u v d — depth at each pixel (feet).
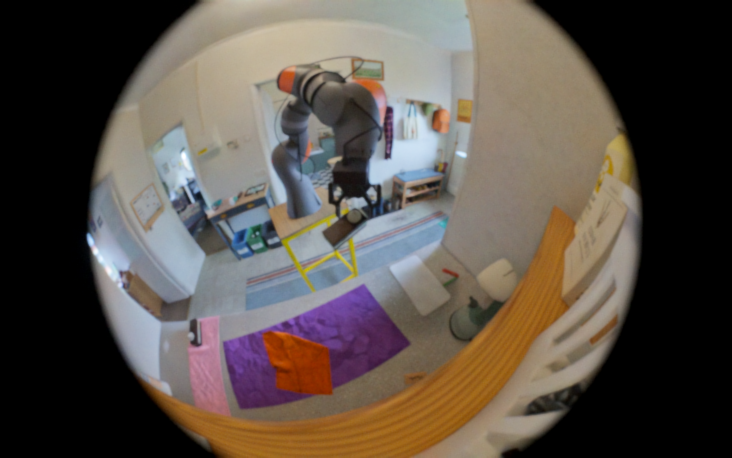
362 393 0.877
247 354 1.038
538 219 0.838
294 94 1.267
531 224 0.918
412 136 6.829
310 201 2.941
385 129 6.178
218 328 1.180
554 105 0.335
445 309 1.497
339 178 0.950
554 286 0.241
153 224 2.332
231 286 4.635
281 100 9.864
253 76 2.976
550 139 0.519
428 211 7.922
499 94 0.751
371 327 1.431
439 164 8.174
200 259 5.303
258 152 4.791
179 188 7.714
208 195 4.447
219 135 3.595
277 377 0.914
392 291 1.760
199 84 1.887
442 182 8.816
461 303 1.516
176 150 6.079
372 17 2.397
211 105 2.745
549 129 0.489
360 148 1.042
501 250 1.305
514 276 0.779
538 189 0.781
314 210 3.034
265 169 5.296
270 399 0.687
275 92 9.179
